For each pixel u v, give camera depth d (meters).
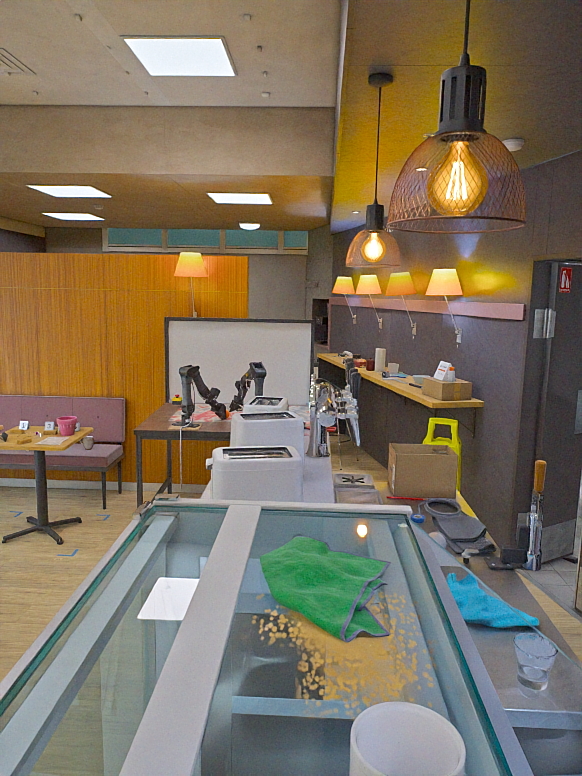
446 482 2.398
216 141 4.854
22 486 5.381
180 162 4.894
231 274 4.997
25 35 3.534
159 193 5.910
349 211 5.742
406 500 2.381
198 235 9.297
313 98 4.572
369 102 2.474
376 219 2.253
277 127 4.816
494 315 4.035
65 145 4.913
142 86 4.376
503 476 3.984
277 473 1.384
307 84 4.268
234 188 5.540
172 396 4.988
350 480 2.498
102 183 5.415
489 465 4.158
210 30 3.417
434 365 5.004
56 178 5.213
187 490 5.317
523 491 3.868
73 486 5.359
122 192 5.893
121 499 5.108
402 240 5.654
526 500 3.884
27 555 4.003
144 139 4.877
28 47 3.709
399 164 3.636
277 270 9.300
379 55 1.987
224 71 4.005
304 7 3.120
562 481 3.967
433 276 4.412
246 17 3.214
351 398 2.038
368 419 6.697
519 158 3.418
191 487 5.311
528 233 3.672
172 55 3.750
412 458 2.384
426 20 1.728
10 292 5.105
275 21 3.287
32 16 3.285
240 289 5.014
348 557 0.902
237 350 4.923
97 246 9.365
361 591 0.778
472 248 4.352
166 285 5.036
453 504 2.328
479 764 0.529
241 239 9.278
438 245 4.900
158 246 9.303
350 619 0.717
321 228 8.517
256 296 9.380
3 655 2.910
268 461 1.381
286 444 1.831
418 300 5.266
